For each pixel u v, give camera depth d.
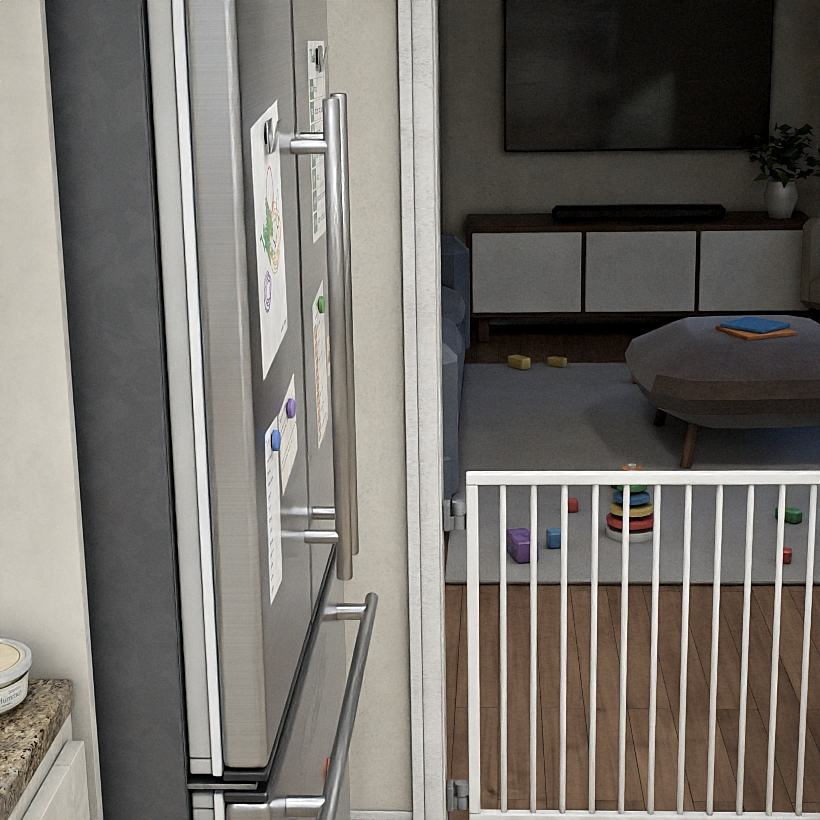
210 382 1.737
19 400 1.704
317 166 2.365
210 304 1.715
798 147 7.433
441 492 2.990
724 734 3.661
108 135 1.675
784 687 3.897
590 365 7.123
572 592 4.526
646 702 3.830
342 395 2.140
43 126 1.631
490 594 4.522
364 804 3.146
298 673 2.178
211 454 1.758
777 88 7.710
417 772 3.105
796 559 4.712
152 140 1.688
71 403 1.713
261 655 1.817
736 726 3.699
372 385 2.935
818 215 7.850
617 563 4.706
